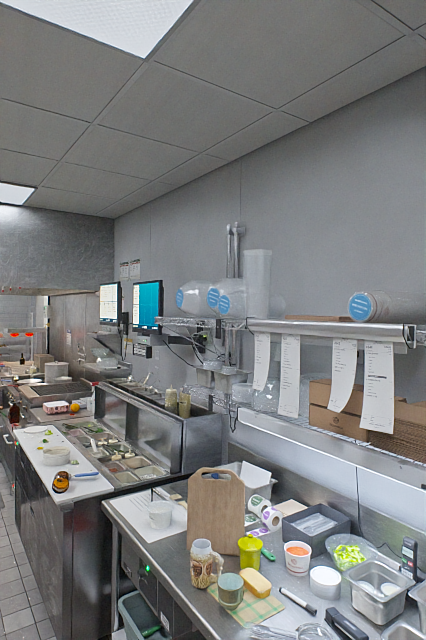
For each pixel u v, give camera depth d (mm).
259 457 2190
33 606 2511
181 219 2979
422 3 1193
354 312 1101
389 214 1610
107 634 2306
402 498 1563
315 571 1407
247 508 1946
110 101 1814
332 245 1842
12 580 2747
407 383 1547
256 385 1388
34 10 1225
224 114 1889
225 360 2425
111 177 2824
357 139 1733
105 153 2391
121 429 3012
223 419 2537
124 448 2785
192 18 1271
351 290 1757
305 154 1978
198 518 1586
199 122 1974
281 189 2115
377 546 1604
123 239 3903
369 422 1020
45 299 7889
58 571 2036
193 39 1369
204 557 1368
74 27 1297
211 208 2654
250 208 2324
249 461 2260
